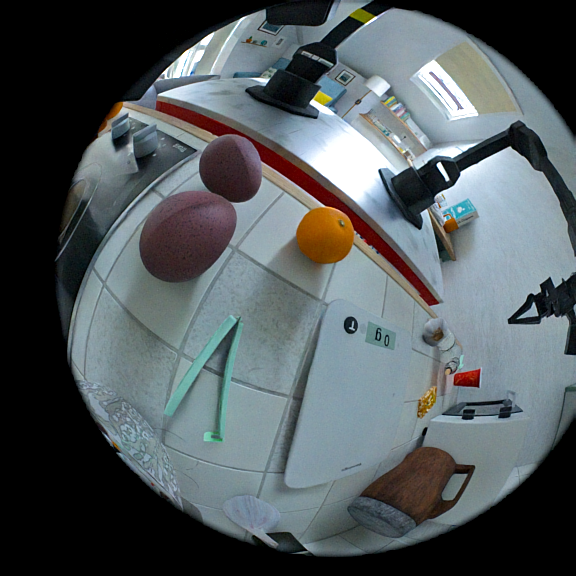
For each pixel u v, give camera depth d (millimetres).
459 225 840
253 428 83
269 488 50
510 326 393
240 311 113
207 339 90
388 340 185
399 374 183
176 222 52
